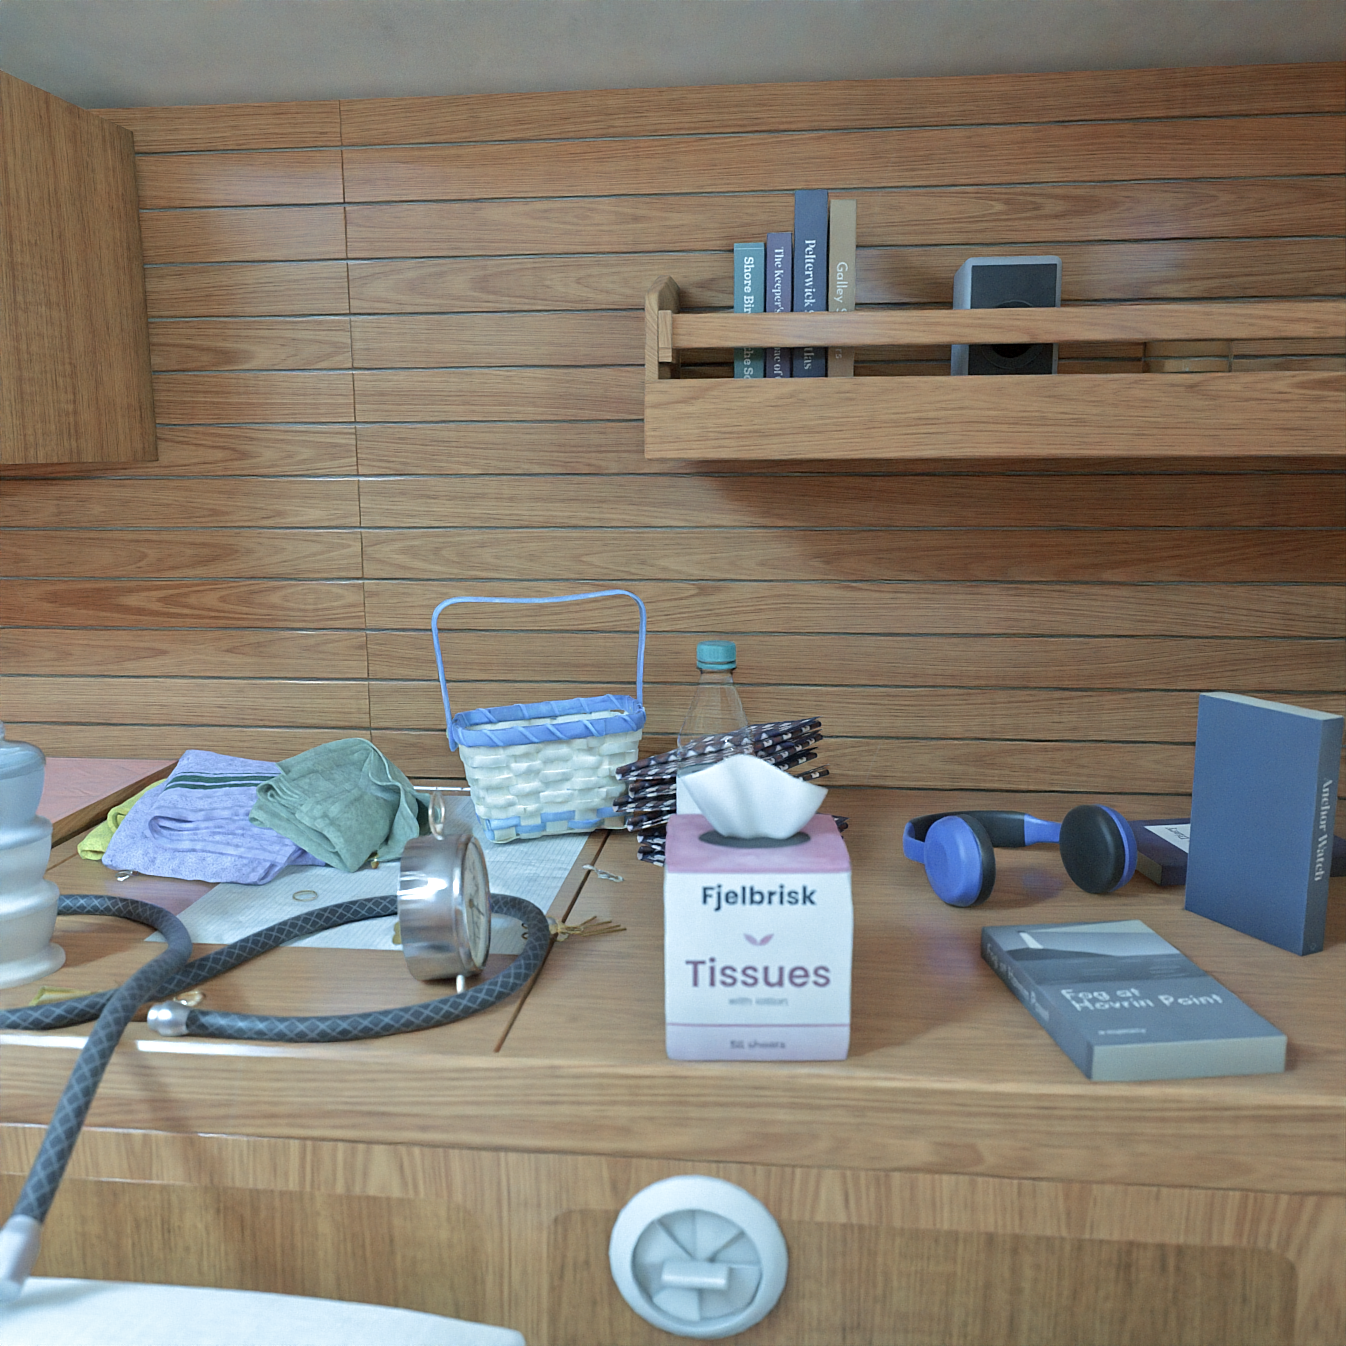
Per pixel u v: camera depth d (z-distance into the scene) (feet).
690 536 4.439
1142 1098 2.178
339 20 3.789
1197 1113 2.172
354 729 4.726
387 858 3.732
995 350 3.791
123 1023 2.385
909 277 4.204
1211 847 3.233
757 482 4.380
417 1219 2.374
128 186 4.358
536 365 4.393
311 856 3.701
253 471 4.570
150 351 4.532
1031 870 3.650
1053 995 2.637
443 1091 2.322
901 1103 2.228
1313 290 4.076
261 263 4.451
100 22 3.819
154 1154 2.413
